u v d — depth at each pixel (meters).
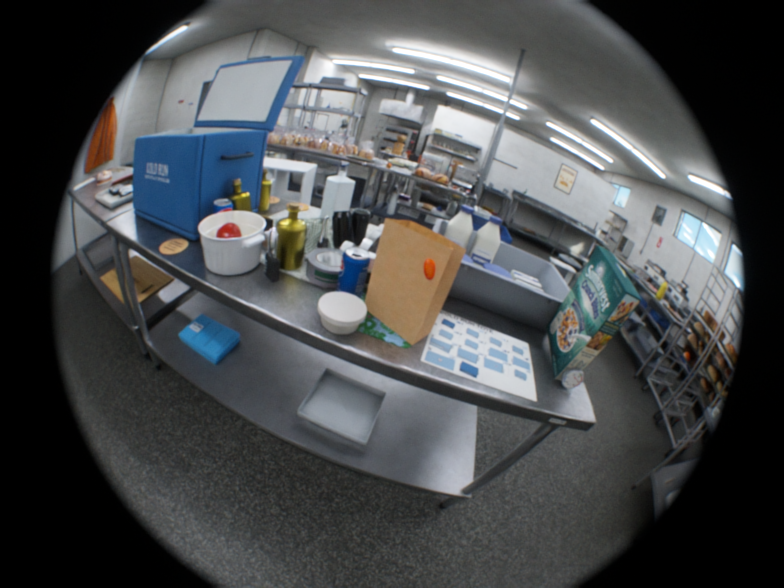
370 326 0.602
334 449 0.925
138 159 0.580
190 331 1.081
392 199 3.338
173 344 1.029
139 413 0.828
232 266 0.590
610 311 0.454
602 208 5.367
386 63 5.437
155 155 0.560
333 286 0.678
